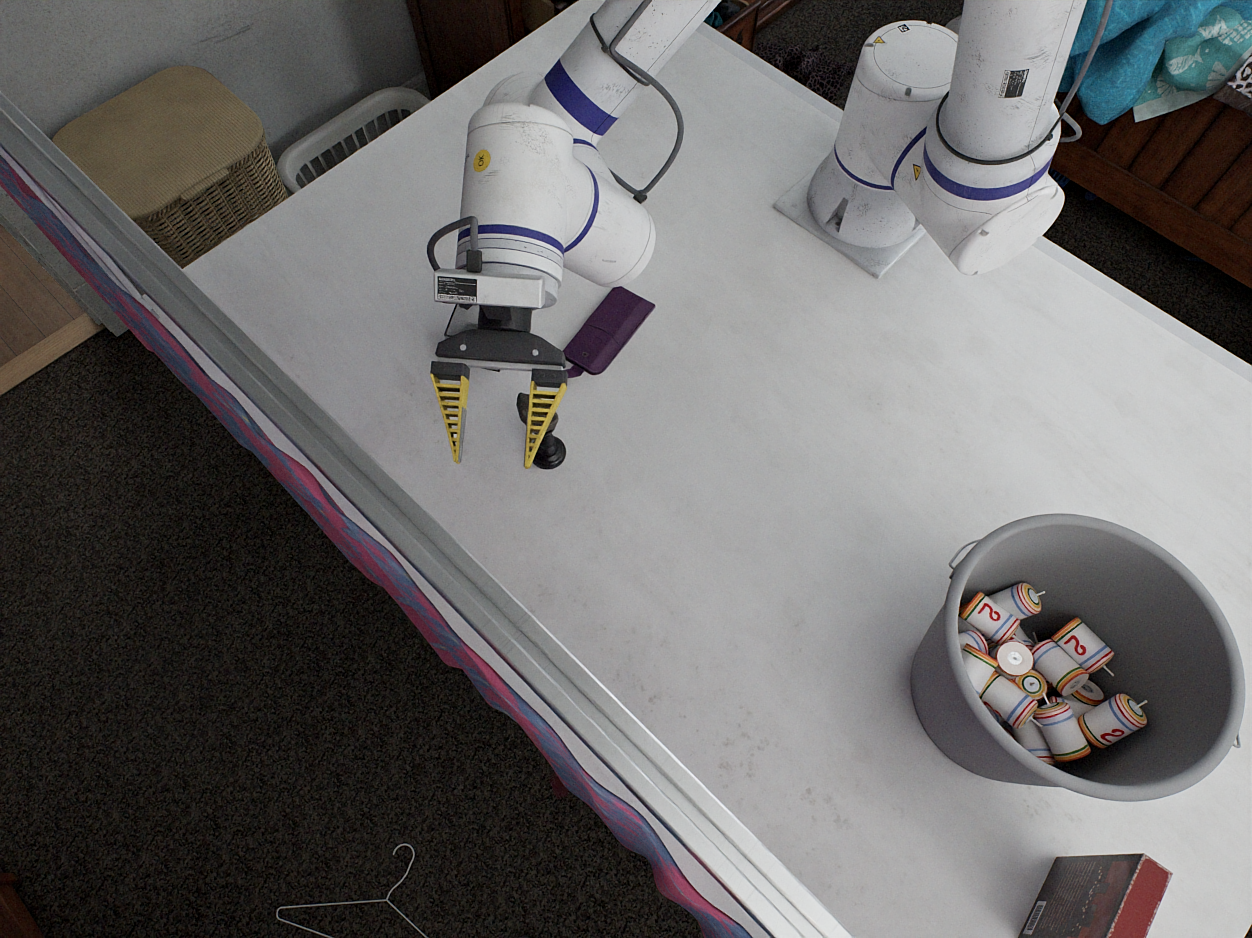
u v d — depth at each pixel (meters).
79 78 1.858
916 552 1.204
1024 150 1.045
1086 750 0.981
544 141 0.777
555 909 1.729
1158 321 1.373
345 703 1.904
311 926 1.718
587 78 0.884
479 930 1.714
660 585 1.184
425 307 1.387
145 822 1.802
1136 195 2.236
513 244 0.761
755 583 1.185
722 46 1.649
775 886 0.469
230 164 1.805
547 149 0.779
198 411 2.224
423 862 1.766
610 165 1.516
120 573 2.036
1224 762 1.084
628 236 0.894
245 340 0.622
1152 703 0.977
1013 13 0.857
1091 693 1.052
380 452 1.274
